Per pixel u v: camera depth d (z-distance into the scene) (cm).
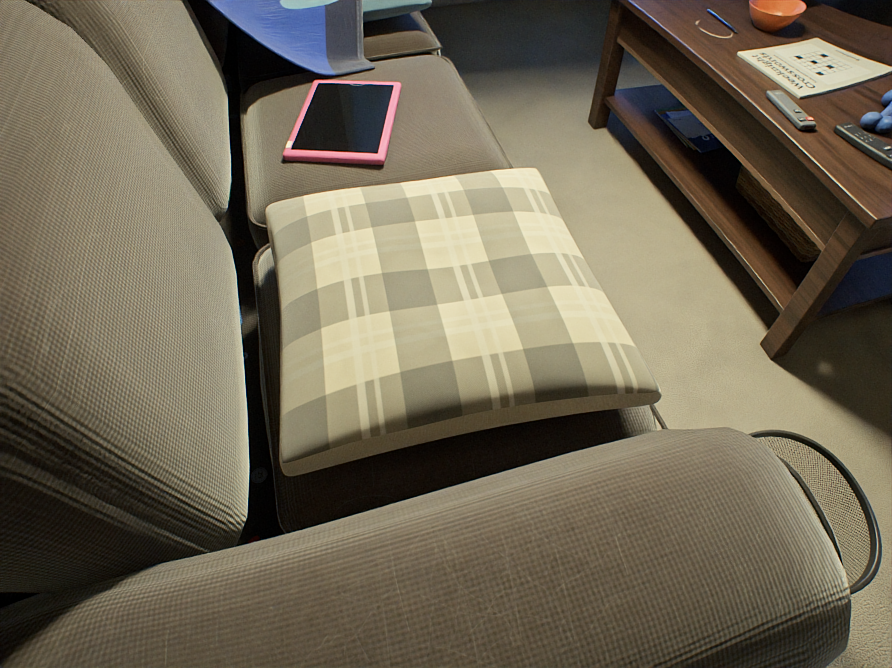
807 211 104.9
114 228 46.1
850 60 119.5
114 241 45.5
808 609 37.3
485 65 208.0
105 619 36.1
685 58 129.5
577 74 203.6
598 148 174.6
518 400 56.1
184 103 77.0
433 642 35.0
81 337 37.1
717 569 37.8
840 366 122.9
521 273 63.3
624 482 42.4
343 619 35.9
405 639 35.1
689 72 129.6
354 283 61.2
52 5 56.5
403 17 132.2
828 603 38.1
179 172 67.5
